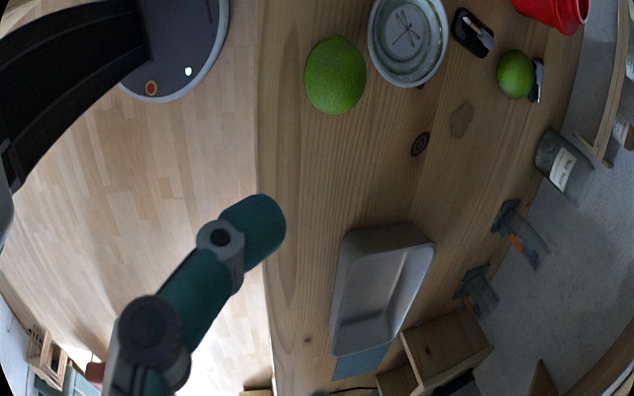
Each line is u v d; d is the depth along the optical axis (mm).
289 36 218
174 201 1255
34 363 1107
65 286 1311
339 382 694
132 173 1106
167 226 1319
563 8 156
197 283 52
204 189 1270
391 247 333
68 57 294
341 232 359
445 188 370
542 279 452
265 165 280
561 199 405
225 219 70
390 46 235
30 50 177
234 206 73
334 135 282
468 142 335
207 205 1322
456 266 505
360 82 205
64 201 1023
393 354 677
